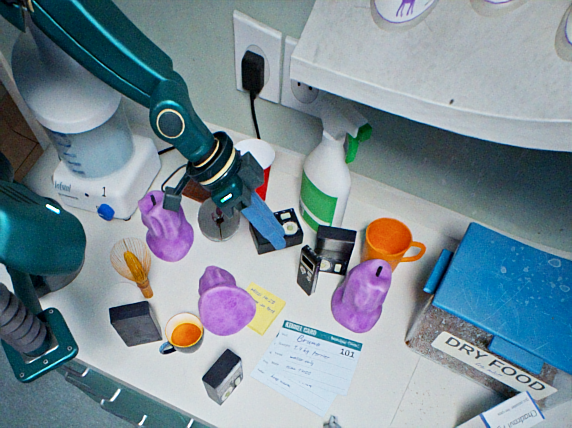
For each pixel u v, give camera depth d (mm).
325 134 592
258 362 709
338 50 393
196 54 693
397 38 391
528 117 362
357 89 391
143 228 791
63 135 629
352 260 756
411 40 390
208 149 472
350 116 542
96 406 1655
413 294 734
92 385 1139
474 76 376
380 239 737
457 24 388
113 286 760
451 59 382
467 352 622
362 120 538
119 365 718
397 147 666
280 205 794
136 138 741
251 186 523
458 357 645
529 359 537
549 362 538
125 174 725
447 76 378
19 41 631
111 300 752
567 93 363
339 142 593
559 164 599
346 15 400
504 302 559
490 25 385
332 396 688
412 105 382
